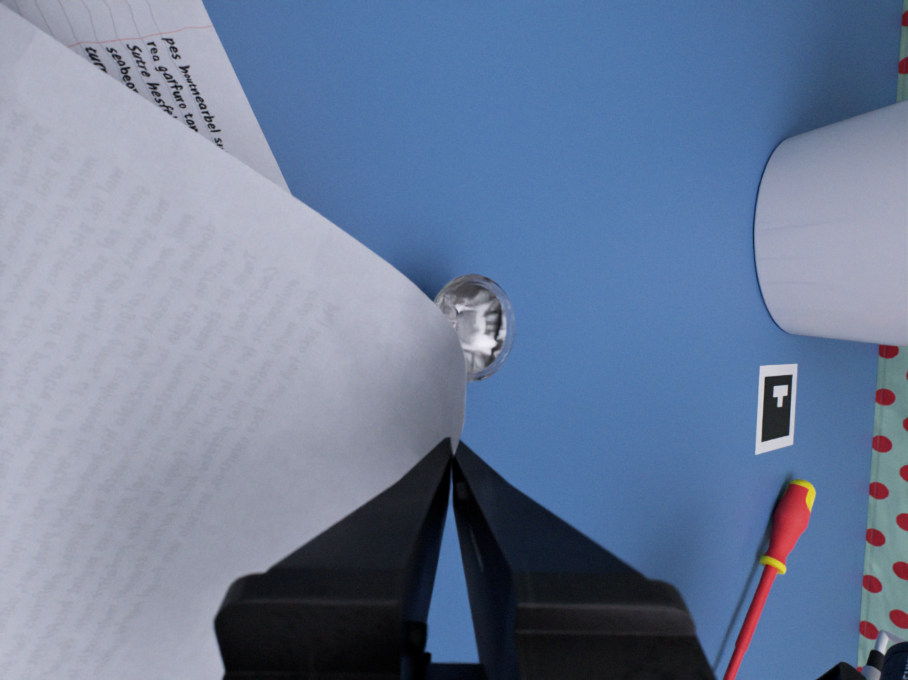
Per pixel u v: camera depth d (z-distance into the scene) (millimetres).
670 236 405
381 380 164
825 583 641
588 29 338
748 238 481
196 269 153
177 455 166
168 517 171
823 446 616
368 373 164
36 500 153
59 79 137
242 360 163
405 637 89
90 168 142
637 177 376
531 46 309
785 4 503
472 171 287
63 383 150
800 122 536
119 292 150
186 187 148
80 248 145
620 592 77
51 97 138
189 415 163
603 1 345
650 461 403
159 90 196
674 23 395
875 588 716
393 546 87
